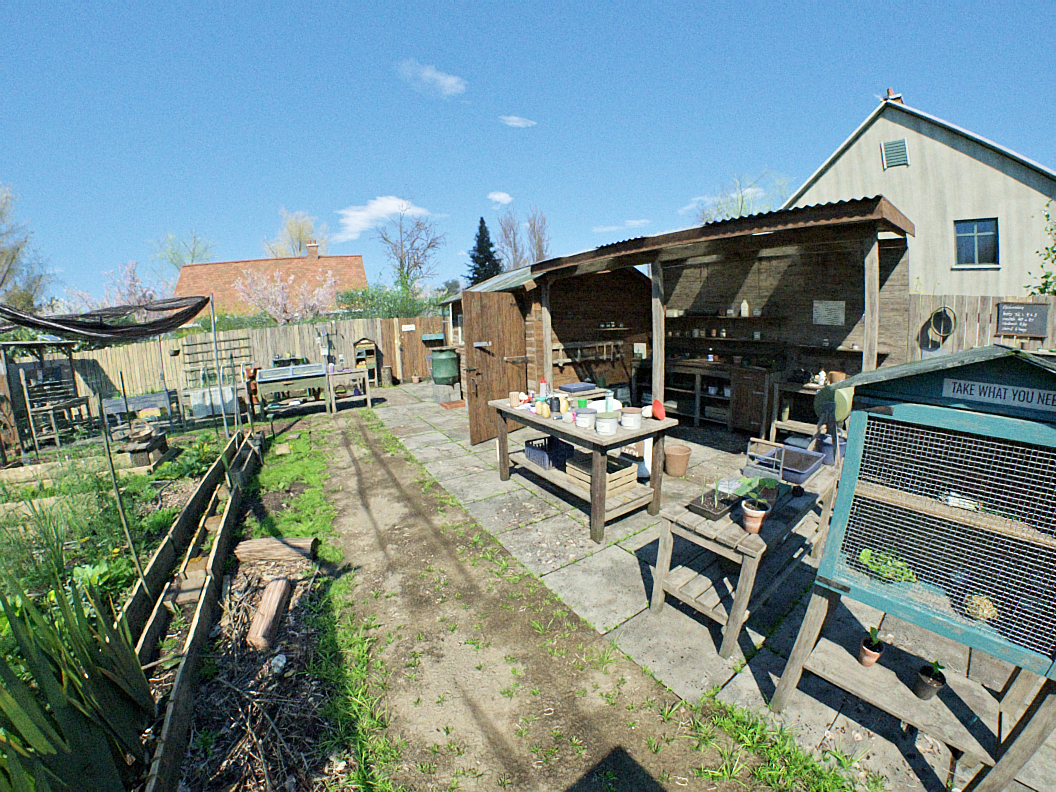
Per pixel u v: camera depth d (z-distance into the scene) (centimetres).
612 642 159.3
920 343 299.1
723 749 95.3
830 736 86.6
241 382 642.1
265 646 144.2
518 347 534.2
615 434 240.9
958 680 66.9
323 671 136.0
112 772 52.7
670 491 322.3
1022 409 47.3
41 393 433.2
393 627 171.3
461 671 145.5
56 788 36.3
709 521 153.3
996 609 48.6
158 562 176.3
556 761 100.8
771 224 219.8
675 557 224.1
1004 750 40.3
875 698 74.1
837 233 199.6
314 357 927.2
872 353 192.1
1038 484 55.9
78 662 94.4
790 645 135.4
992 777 40.2
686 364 522.8
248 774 81.7
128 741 64.8
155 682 100.1
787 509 152.5
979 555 68.9
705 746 98.4
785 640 139.2
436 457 441.8
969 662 90.4
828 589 91.9
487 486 356.5
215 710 103.4
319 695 123.0
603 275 573.7
